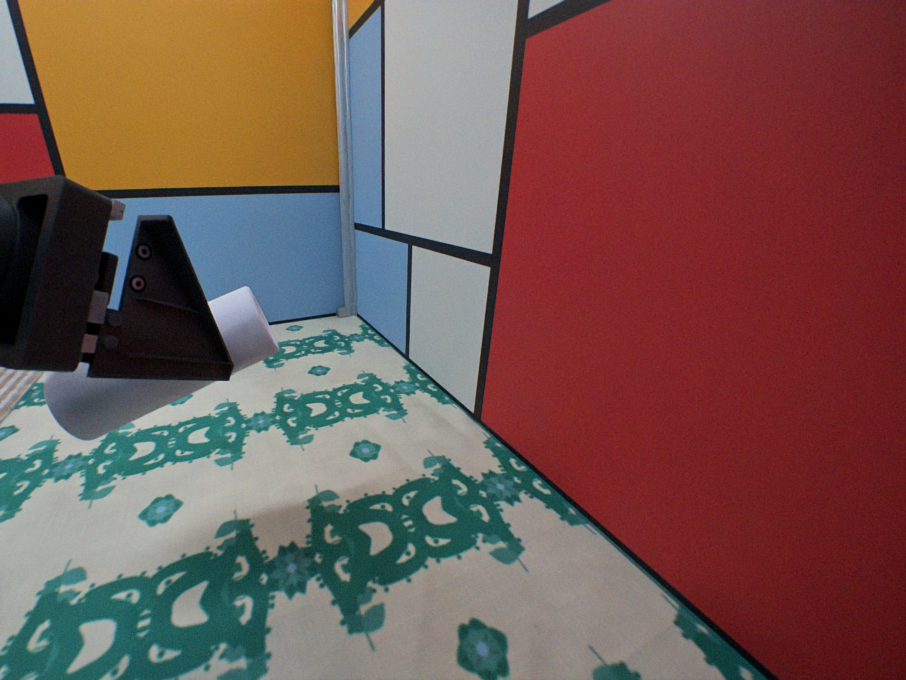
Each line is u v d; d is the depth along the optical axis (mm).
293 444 363
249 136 558
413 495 301
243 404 431
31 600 221
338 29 535
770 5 141
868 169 126
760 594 178
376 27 459
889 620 136
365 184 578
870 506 138
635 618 210
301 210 629
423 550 254
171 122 512
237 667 191
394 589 229
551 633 204
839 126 130
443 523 275
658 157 192
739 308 170
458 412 411
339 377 490
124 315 154
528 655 194
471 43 307
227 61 512
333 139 608
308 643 201
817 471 152
